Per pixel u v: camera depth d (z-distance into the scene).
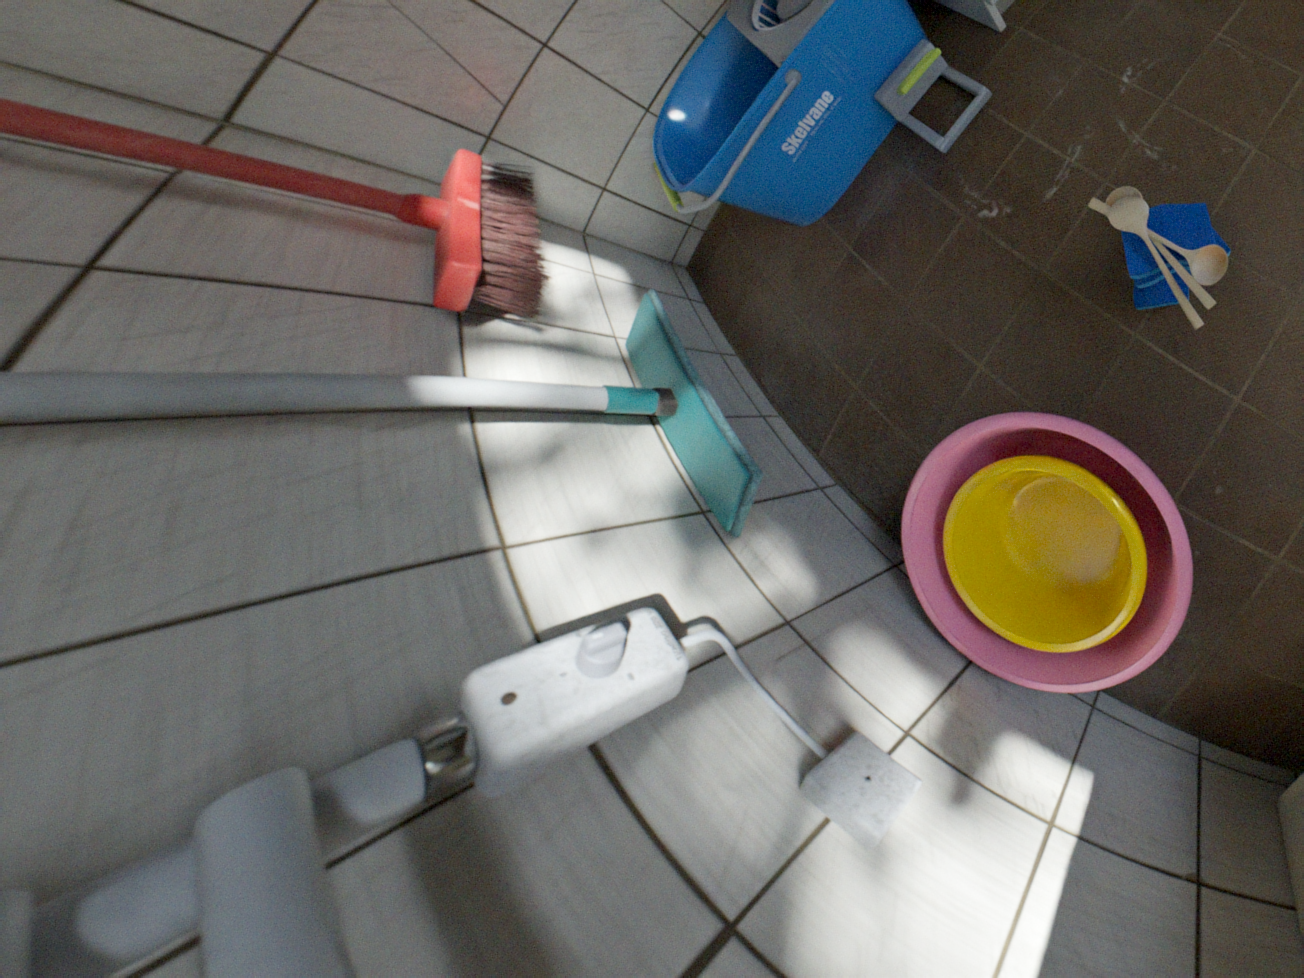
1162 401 0.562
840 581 0.353
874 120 0.623
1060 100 0.685
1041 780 0.252
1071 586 0.481
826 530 0.409
